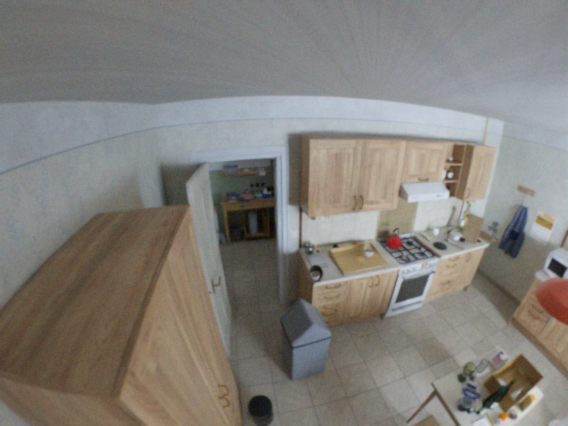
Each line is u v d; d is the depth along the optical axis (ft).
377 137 7.403
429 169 7.532
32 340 1.091
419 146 7.092
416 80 2.630
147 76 2.127
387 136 7.929
